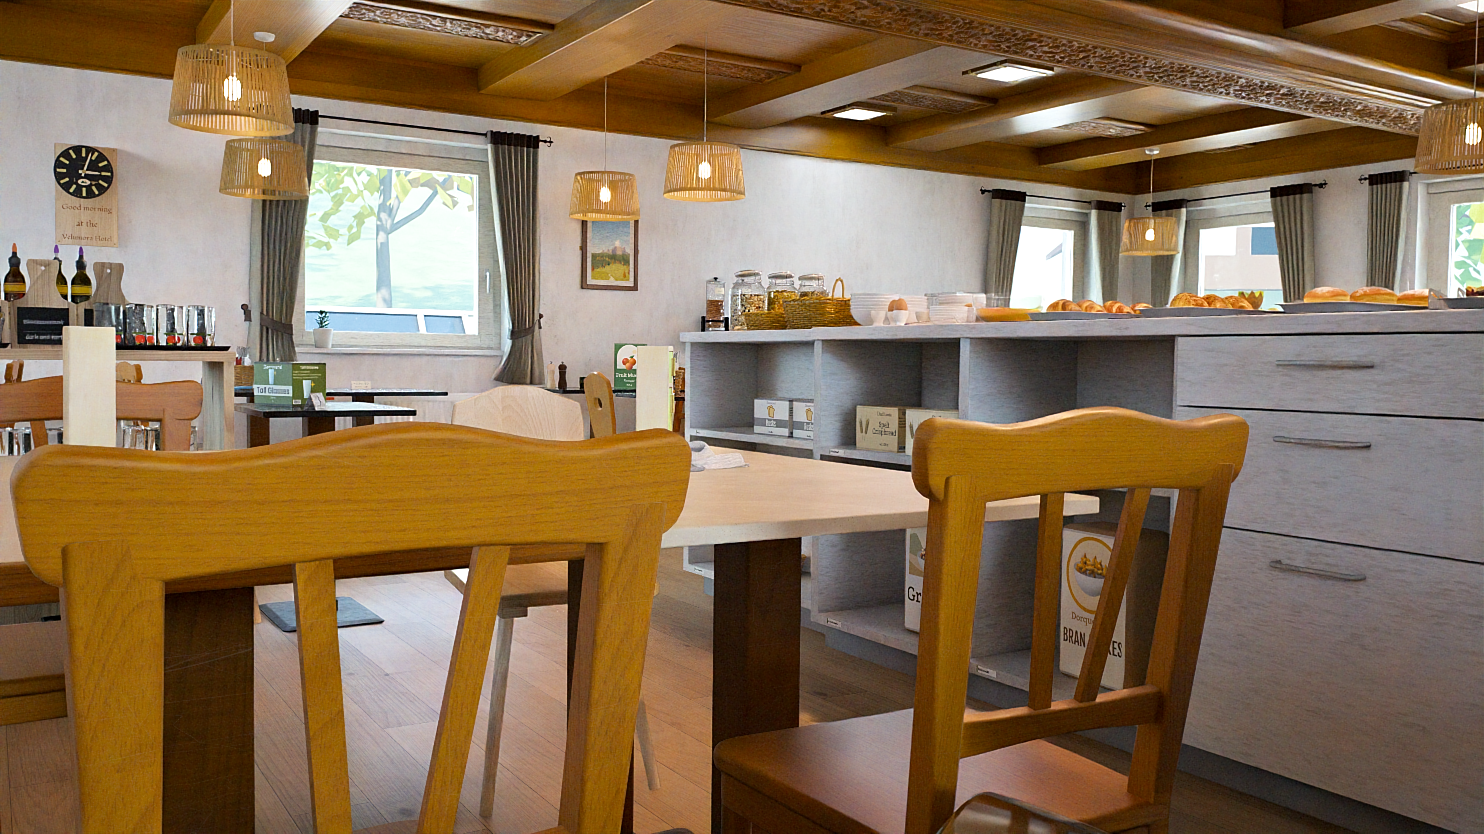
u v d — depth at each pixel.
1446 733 2.219
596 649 0.871
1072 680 3.136
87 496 0.662
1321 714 2.427
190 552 0.694
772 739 1.539
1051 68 7.154
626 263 8.023
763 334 4.329
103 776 0.691
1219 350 2.617
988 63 6.549
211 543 0.699
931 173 9.380
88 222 6.369
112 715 0.688
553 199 7.753
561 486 0.823
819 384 3.905
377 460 0.742
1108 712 1.288
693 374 4.832
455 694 0.816
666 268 8.201
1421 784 2.259
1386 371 2.306
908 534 3.660
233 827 1.338
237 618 1.331
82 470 0.658
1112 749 2.959
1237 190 9.722
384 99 7.138
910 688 3.489
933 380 4.064
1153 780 1.331
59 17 6.254
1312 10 6.259
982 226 9.678
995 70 7.132
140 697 0.695
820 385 3.900
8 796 2.557
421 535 0.768
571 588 2.236
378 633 4.099
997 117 8.095
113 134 6.432
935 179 9.403
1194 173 10.029
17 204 6.217
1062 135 9.363
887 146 9.106
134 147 6.487
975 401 3.327
